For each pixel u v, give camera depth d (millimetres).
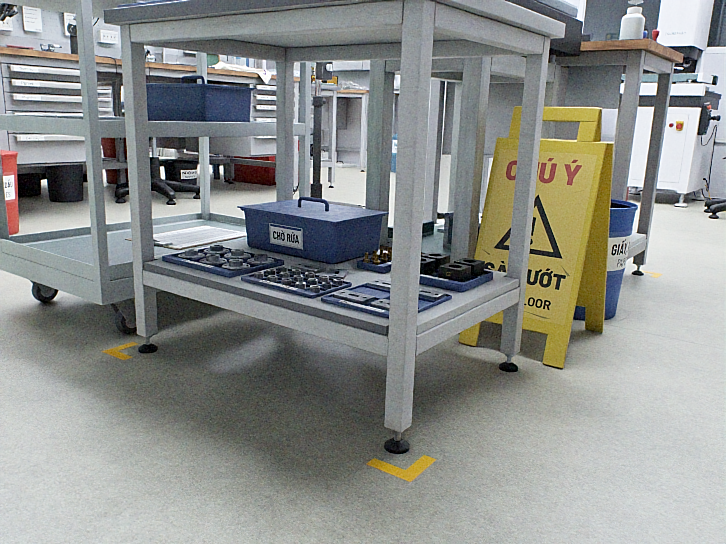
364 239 1530
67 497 926
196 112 1757
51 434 1102
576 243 1467
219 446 1080
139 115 1358
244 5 1078
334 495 952
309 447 1086
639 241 2284
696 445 1139
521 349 1585
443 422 1191
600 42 1930
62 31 3788
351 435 1132
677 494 986
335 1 968
